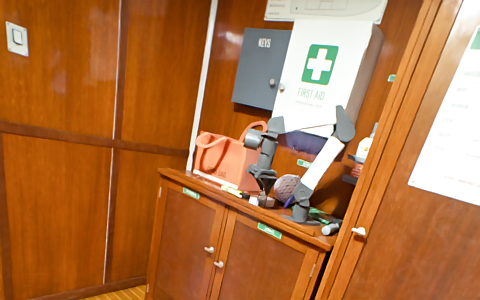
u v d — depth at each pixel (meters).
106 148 1.685
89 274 1.923
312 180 1.199
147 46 1.627
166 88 1.793
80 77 1.468
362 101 1.374
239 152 1.486
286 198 1.481
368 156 0.982
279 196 1.491
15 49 1.272
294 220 1.243
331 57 1.292
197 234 1.536
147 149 1.856
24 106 1.364
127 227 1.984
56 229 1.669
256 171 1.189
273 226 1.247
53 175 1.552
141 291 2.184
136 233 2.053
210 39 1.850
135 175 1.875
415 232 0.940
